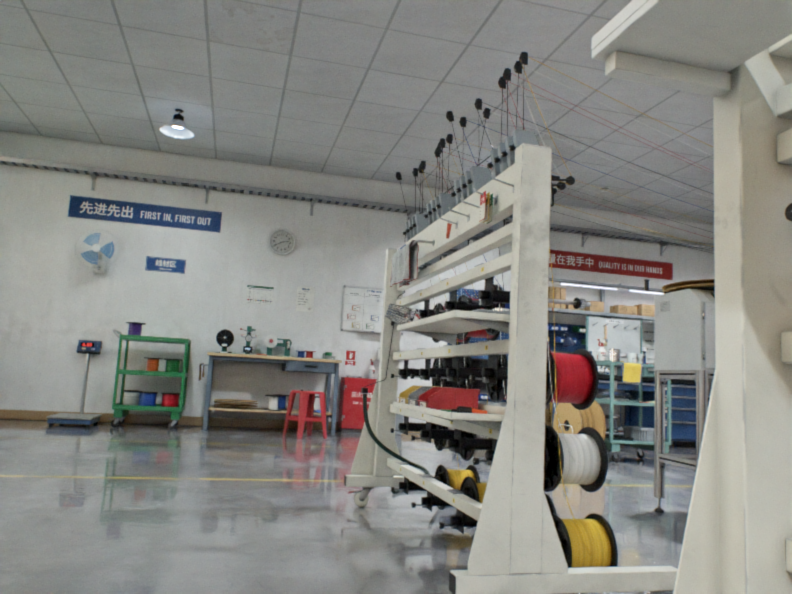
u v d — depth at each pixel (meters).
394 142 6.558
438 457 5.309
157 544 2.247
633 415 8.166
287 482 3.679
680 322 3.312
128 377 6.885
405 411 2.869
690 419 7.740
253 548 2.263
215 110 5.998
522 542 1.622
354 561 2.171
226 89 5.537
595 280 8.440
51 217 6.866
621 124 5.812
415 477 2.636
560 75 4.966
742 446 0.776
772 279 0.810
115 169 7.083
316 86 5.385
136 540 2.283
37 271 6.775
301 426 6.213
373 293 7.656
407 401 2.148
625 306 8.196
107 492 3.109
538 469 1.654
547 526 1.645
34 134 6.893
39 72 5.408
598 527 1.920
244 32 4.591
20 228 6.779
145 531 2.415
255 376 7.218
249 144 6.846
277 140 6.683
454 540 2.537
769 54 0.849
